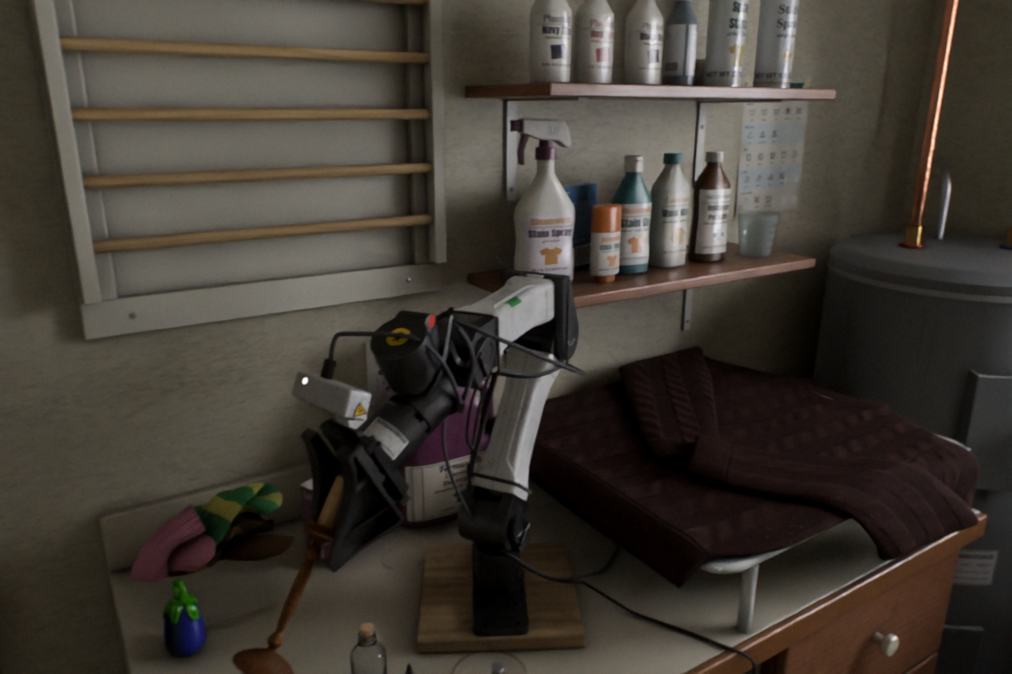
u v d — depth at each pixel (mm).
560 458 1147
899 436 1238
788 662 1046
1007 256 1473
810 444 1209
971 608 1526
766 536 948
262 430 1166
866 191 1873
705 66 1319
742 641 941
